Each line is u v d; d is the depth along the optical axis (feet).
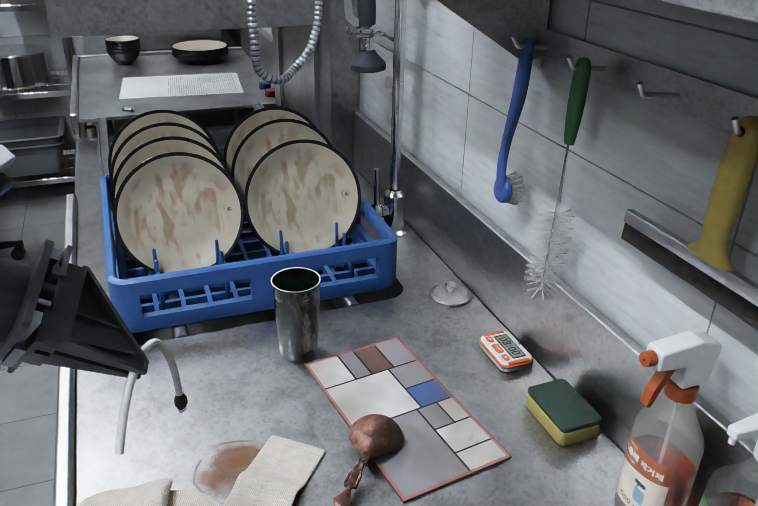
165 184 4.089
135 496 2.708
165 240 4.154
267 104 7.681
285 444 3.001
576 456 2.995
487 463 2.934
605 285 3.068
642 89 2.399
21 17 11.503
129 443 3.001
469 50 3.905
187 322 3.801
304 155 4.327
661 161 2.633
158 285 3.640
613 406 3.045
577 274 3.254
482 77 3.813
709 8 1.115
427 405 3.255
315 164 4.379
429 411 3.218
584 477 2.888
